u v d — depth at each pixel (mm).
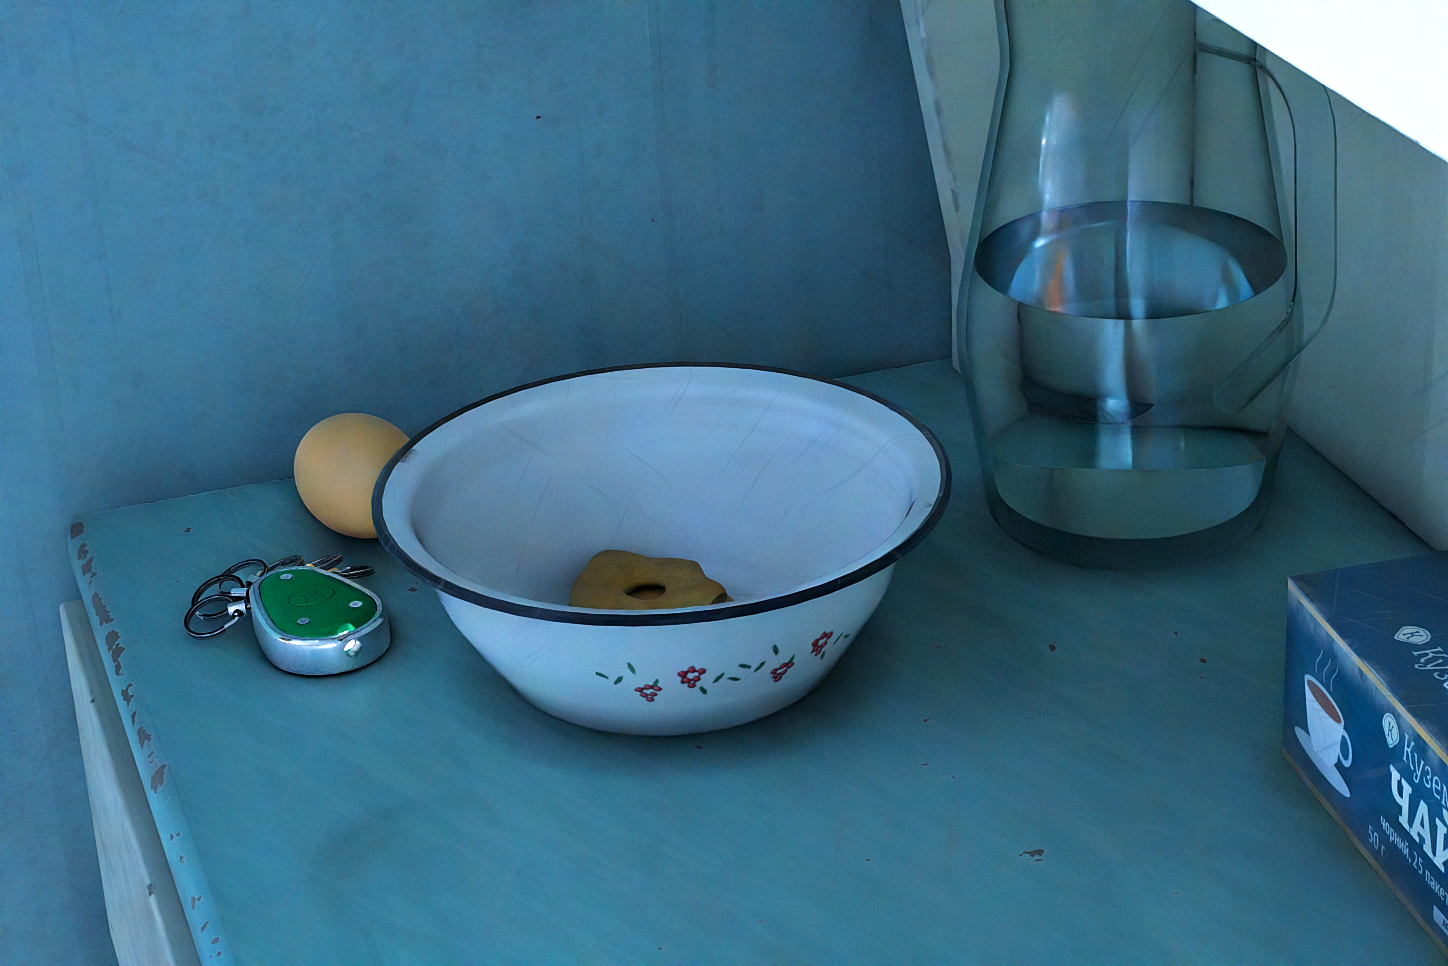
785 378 1078
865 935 893
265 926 911
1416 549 1084
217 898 926
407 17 1153
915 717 999
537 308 1217
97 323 1164
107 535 1139
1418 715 866
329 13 1143
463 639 1058
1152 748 976
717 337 1247
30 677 1213
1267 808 943
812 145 1225
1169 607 1055
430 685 1031
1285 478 1136
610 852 938
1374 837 906
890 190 1244
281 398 1199
